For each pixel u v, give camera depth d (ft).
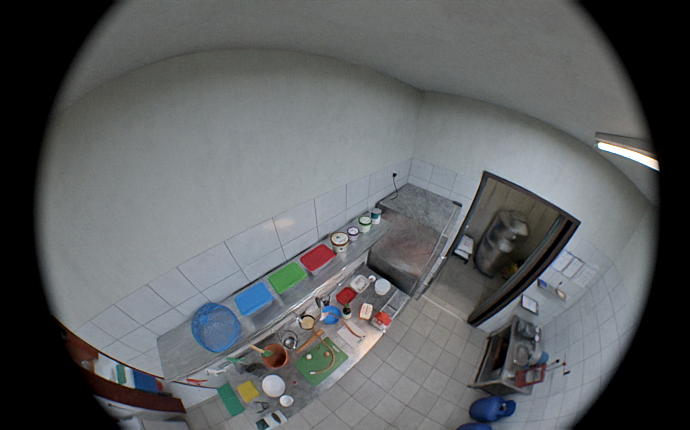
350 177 3.373
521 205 6.573
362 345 3.589
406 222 4.069
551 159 2.102
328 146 2.614
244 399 1.916
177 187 1.220
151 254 1.100
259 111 1.591
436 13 0.525
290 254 3.003
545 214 5.425
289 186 2.401
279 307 2.215
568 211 1.989
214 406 2.244
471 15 0.402
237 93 1.301
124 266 0.781
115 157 0.537
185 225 1.414
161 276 1.241
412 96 3.803
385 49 1.411
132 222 0.851
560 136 1.681
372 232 3.766
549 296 2.654
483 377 3.072
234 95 1.289
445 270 8.684
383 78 2.748
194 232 1.530
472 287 7.451
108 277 0.559
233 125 1.450
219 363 2.398
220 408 2.282
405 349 5.281
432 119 4.241
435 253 3.752
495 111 2.825
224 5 0.332
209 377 2.193
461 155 4.090
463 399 2.851
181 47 0.526
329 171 2.877
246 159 1.748
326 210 3.259
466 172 4.178
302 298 2.389
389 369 4.620
